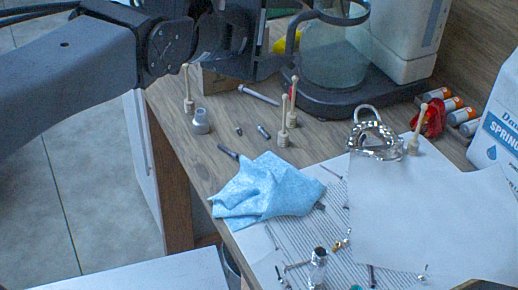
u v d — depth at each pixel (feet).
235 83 3.542
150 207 6.354
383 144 3.113
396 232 2.683
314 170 3.002
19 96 1.089
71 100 1.227
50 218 6.473
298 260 2.542
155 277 2.403
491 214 2.791
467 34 3.465
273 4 2.011
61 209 6.584
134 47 1.387
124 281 2.383
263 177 2.846
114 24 1.389
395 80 3.397
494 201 2.859
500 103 2.732
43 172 7.050
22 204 6.626
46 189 6.825
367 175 2.947
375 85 3.402
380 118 3.166
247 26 1.914
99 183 6.930
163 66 1.517
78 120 7.869
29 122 1.128
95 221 6.457
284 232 2.666
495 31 3.255
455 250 2.610
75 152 7.354
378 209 2.795
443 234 2.682
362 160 2.938
